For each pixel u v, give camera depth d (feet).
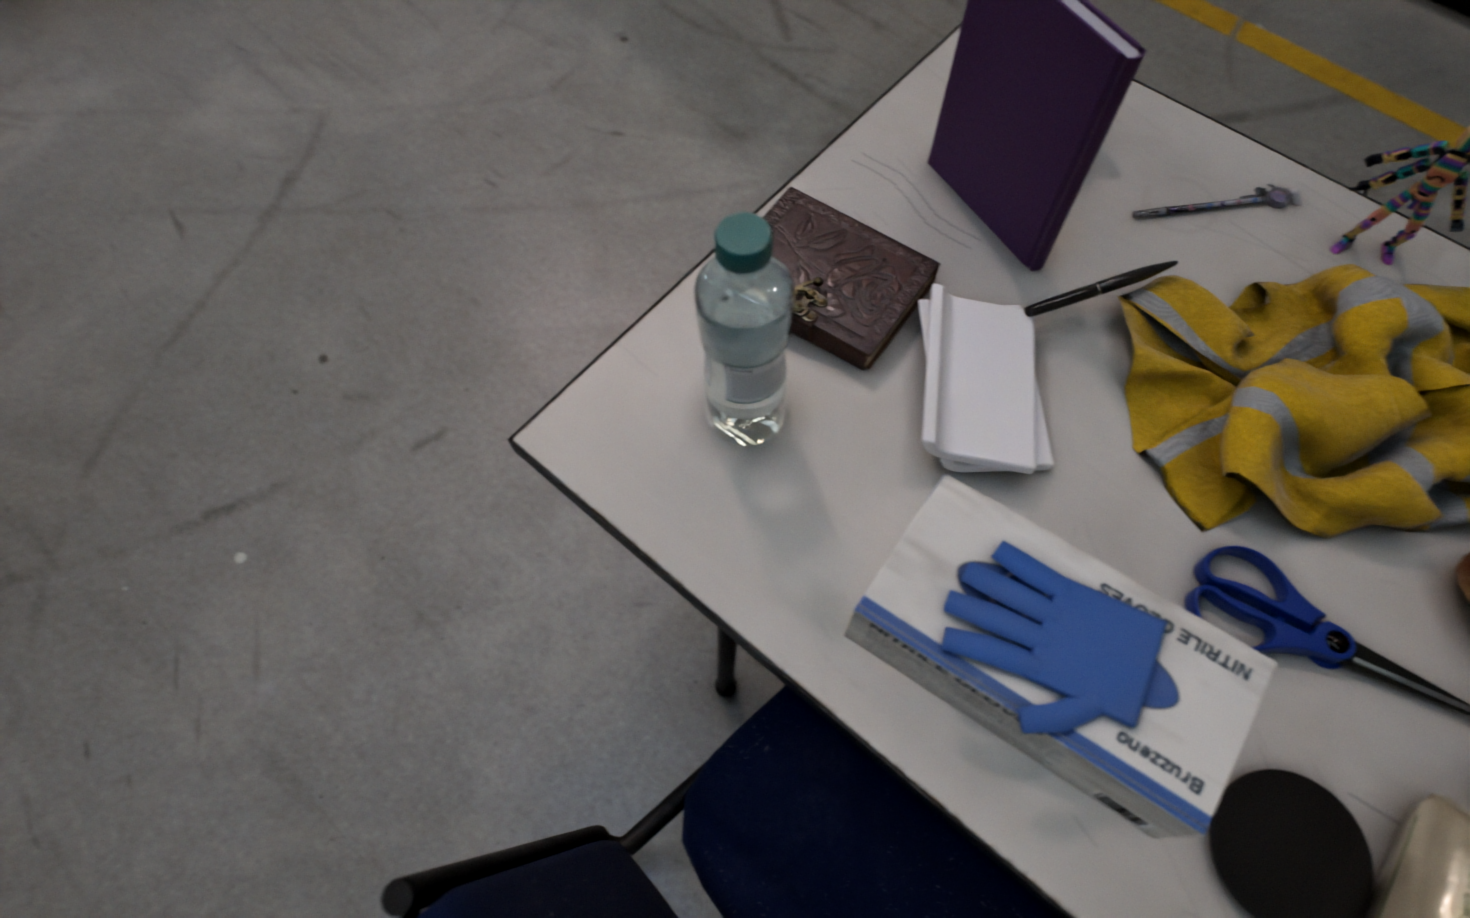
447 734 4.204
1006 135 2.209
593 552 4.606
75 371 5.226
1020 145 2.180
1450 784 1.778
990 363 2.164
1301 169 2.539
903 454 2.159
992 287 2.378
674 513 2.106
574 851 2.206
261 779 4.131
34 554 4.691
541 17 6.549
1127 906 1.698
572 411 2.242
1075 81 1.913
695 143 5.908
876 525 2.077
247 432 4.997
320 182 5.859
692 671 4.309
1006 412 2.096
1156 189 2.519
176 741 4.222
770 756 2.643
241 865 3.962
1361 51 6.137
